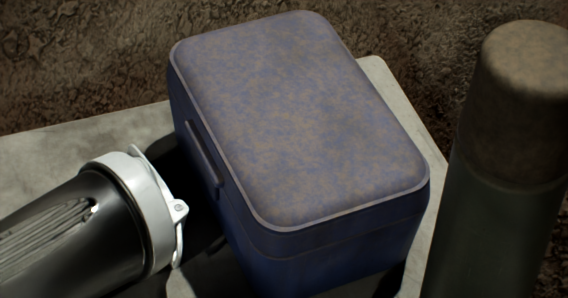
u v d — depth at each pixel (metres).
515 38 0.631
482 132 0.637
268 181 0.778
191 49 0.871
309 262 0.787
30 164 0.906
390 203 0.786
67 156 0.914
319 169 0.789
